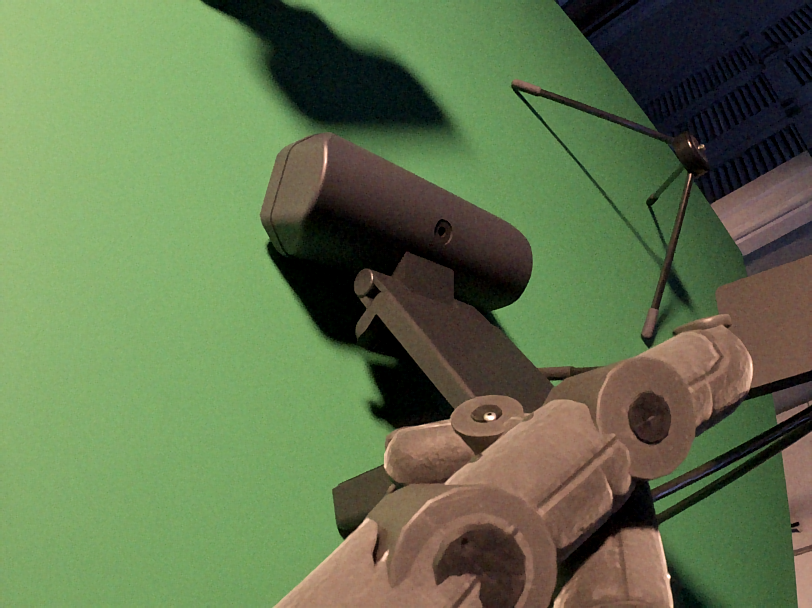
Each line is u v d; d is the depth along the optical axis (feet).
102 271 0.575
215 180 0.731
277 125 0.854
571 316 1.231
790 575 1.626
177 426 0.565
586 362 1.194
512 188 1.292
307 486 0.639
